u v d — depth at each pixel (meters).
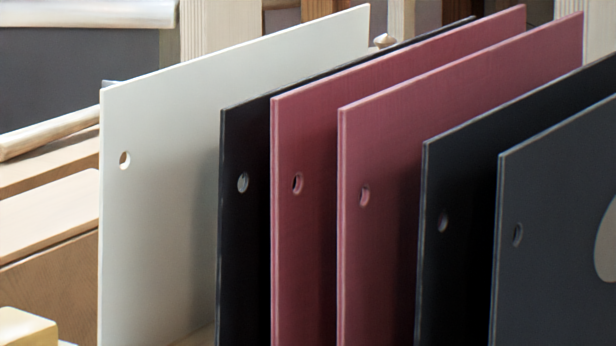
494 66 0.798
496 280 0.660
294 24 4.033
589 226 0.732
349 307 0.707
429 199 0.676
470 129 0.698
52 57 2.148
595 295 0.749
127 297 0.797
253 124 0.743
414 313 0.756
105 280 0.781
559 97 0.770
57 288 1.427
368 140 0.706
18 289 1.386
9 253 1.382
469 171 0.703
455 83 0.767
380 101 0.712
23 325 0.875
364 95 0.766
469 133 0.698
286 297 0.728
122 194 0.782
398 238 0.737
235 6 1.197
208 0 1.170
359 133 0.700
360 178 0.704
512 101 0.730
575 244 0.722
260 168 0.753
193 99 0.819
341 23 0.925
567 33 0.864
